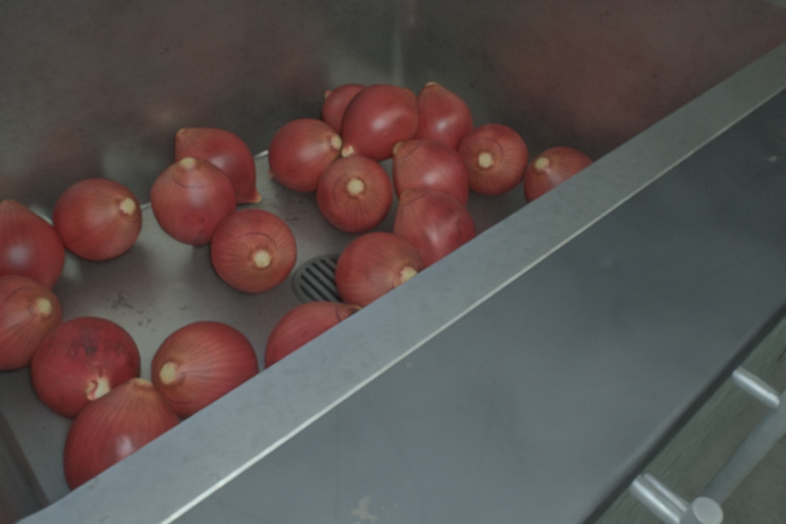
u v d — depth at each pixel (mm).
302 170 601
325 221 617
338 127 655
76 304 535
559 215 273
